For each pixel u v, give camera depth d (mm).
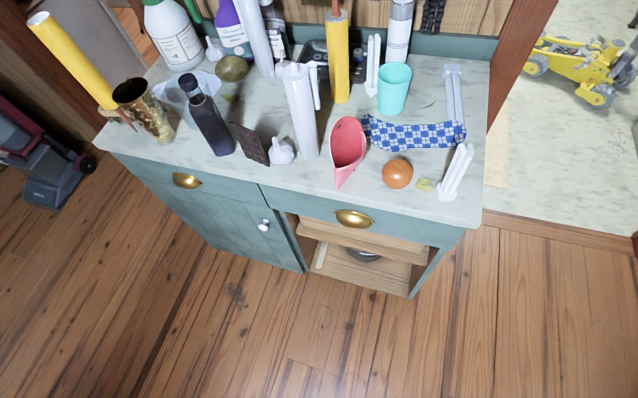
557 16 2191
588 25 2106
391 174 615
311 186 682
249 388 1297
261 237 1141
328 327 1376
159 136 771
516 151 1690
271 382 1297
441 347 1279
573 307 1286
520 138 1728
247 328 1418
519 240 1452
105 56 1932
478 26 758
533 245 1432
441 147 686
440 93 767
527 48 747
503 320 1297
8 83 1798
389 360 1282
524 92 1887
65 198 1903
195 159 765
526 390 1171
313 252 1431
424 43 814
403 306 1378
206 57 969
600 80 1712
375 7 796
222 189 867
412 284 1224
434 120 728
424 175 659
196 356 1386
